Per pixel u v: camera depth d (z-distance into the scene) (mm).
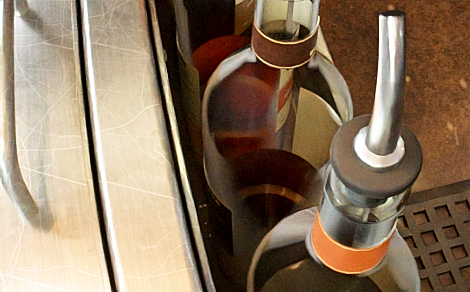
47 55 323
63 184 282
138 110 304
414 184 1177
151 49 330
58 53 325
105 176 280
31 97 306
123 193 276
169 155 295
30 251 258
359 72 1312
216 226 435
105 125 295
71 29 336
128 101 306
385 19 196
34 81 312
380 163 220
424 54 1368
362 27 1386
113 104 303
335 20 1386
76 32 329
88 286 255
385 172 222
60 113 304
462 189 1177
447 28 1423
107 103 303
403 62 201
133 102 306
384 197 221
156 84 317
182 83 492
